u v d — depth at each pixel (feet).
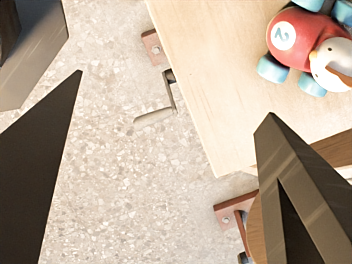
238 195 5.200
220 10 1.652
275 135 0.471
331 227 0.381
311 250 0.442
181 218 5.264
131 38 4.356
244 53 1.727
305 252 0.440
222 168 1.927
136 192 5.068
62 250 5.317
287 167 0.447
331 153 2.995
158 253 5.449
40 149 0.340
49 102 0.388
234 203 5.137
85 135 4.732
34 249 0.270
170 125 4.767
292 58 1.604
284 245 0.437
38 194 0.305
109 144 4.797
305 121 1.869
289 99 1.822
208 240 5.431
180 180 5.051
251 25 1.684
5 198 0.293
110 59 4.423
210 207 5.235
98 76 4.483
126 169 4.937
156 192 5.089
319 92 1.709
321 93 1.714
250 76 1.767
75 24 4.254
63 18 1.583
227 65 1.741
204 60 1.725
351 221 0.378
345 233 0.365
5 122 4.596
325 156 2.993
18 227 0.279
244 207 5.152
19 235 0.274
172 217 5.248
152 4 1.623
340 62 1.474
